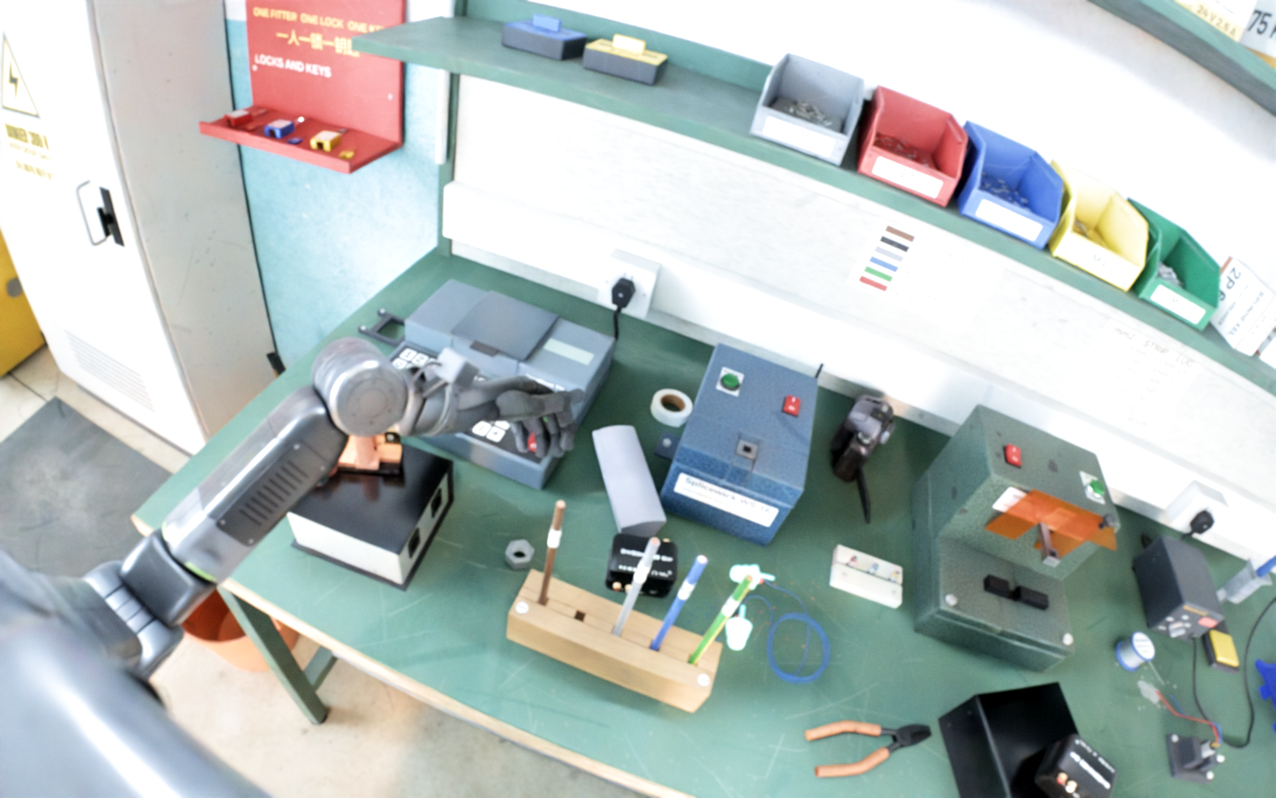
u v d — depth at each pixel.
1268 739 0.654
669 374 1.025
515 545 0.712
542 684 0.610
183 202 1.128
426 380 0.520
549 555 0.554
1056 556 0.659
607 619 0.619
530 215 1.012
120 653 0.294
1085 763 0.496
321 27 0.972
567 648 0.607
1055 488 0.702
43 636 0.105
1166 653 0.769
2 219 1.203
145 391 1.413
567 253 1.036
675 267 0.989
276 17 0.980
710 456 0.726
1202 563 0.811
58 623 0.113
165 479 1.553
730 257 0.985
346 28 0.962
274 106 1.108
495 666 0.614
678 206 0.959
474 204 1.032
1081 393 0.913
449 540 0.714
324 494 0.625
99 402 1.677
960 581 0.728
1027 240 0.606
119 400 1.523
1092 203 0.688
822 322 0.964
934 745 0.626
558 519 0.514
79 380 1.571
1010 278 0.848
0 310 1.525
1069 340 0.869
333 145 1.014
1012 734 0.562
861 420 0.893
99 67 0.805
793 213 0.906
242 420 0.770
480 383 0.571
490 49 0.722
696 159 0.902
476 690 0.590
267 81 1.075
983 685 0.694
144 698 0.114
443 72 0.897
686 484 0.768
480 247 1.085
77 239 1.113
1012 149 0.690
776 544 0.808
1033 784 0.519
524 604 0.610
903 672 0.694
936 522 0.799
